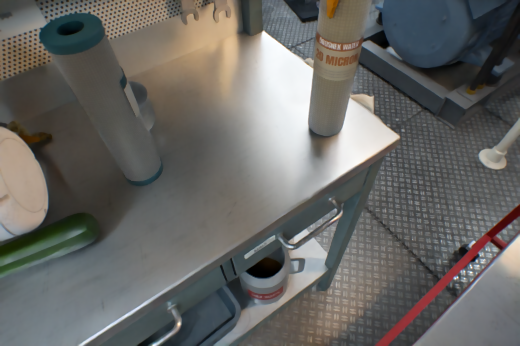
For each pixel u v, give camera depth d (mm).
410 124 1748
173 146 569
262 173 531
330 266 1052
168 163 547
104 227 479
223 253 453
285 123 596
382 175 1555
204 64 706
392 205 1458
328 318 1185
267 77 675
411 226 1395
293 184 517
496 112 1791
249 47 740
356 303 1214
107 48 358
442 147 1650
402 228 1391
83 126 603
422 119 1769
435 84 1741
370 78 1980
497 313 385
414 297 1222
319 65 468
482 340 369
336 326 1169
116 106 399
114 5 575
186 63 709
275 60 709
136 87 591
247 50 733
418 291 1234
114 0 569
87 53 338
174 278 432
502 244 1128
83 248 460
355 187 649
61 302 416
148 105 565
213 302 1016
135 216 489
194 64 707
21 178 290
